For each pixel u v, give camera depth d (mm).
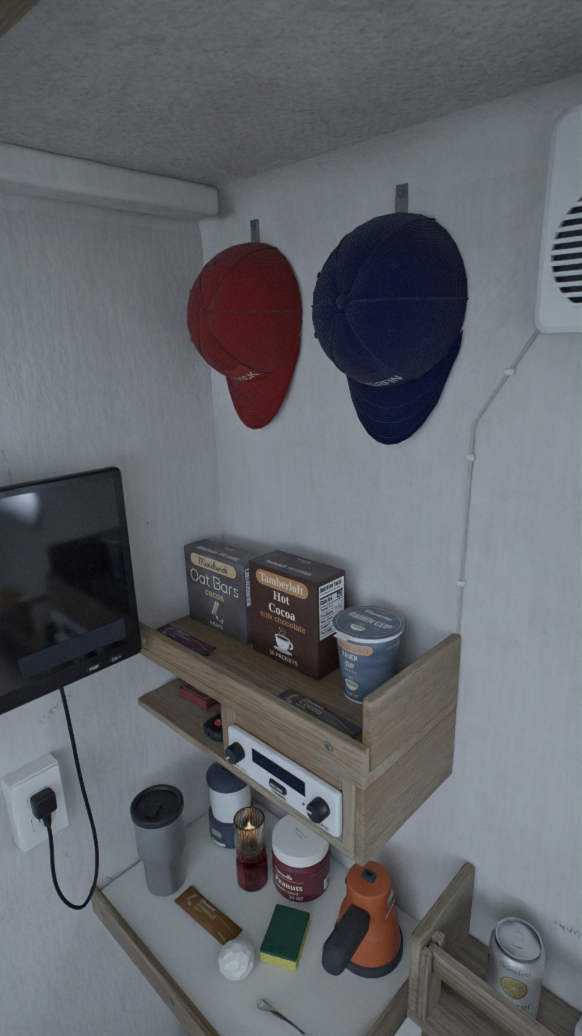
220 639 937
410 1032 1018
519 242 586
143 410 889
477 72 469
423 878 903
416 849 898
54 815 871
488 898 821
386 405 712
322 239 750
